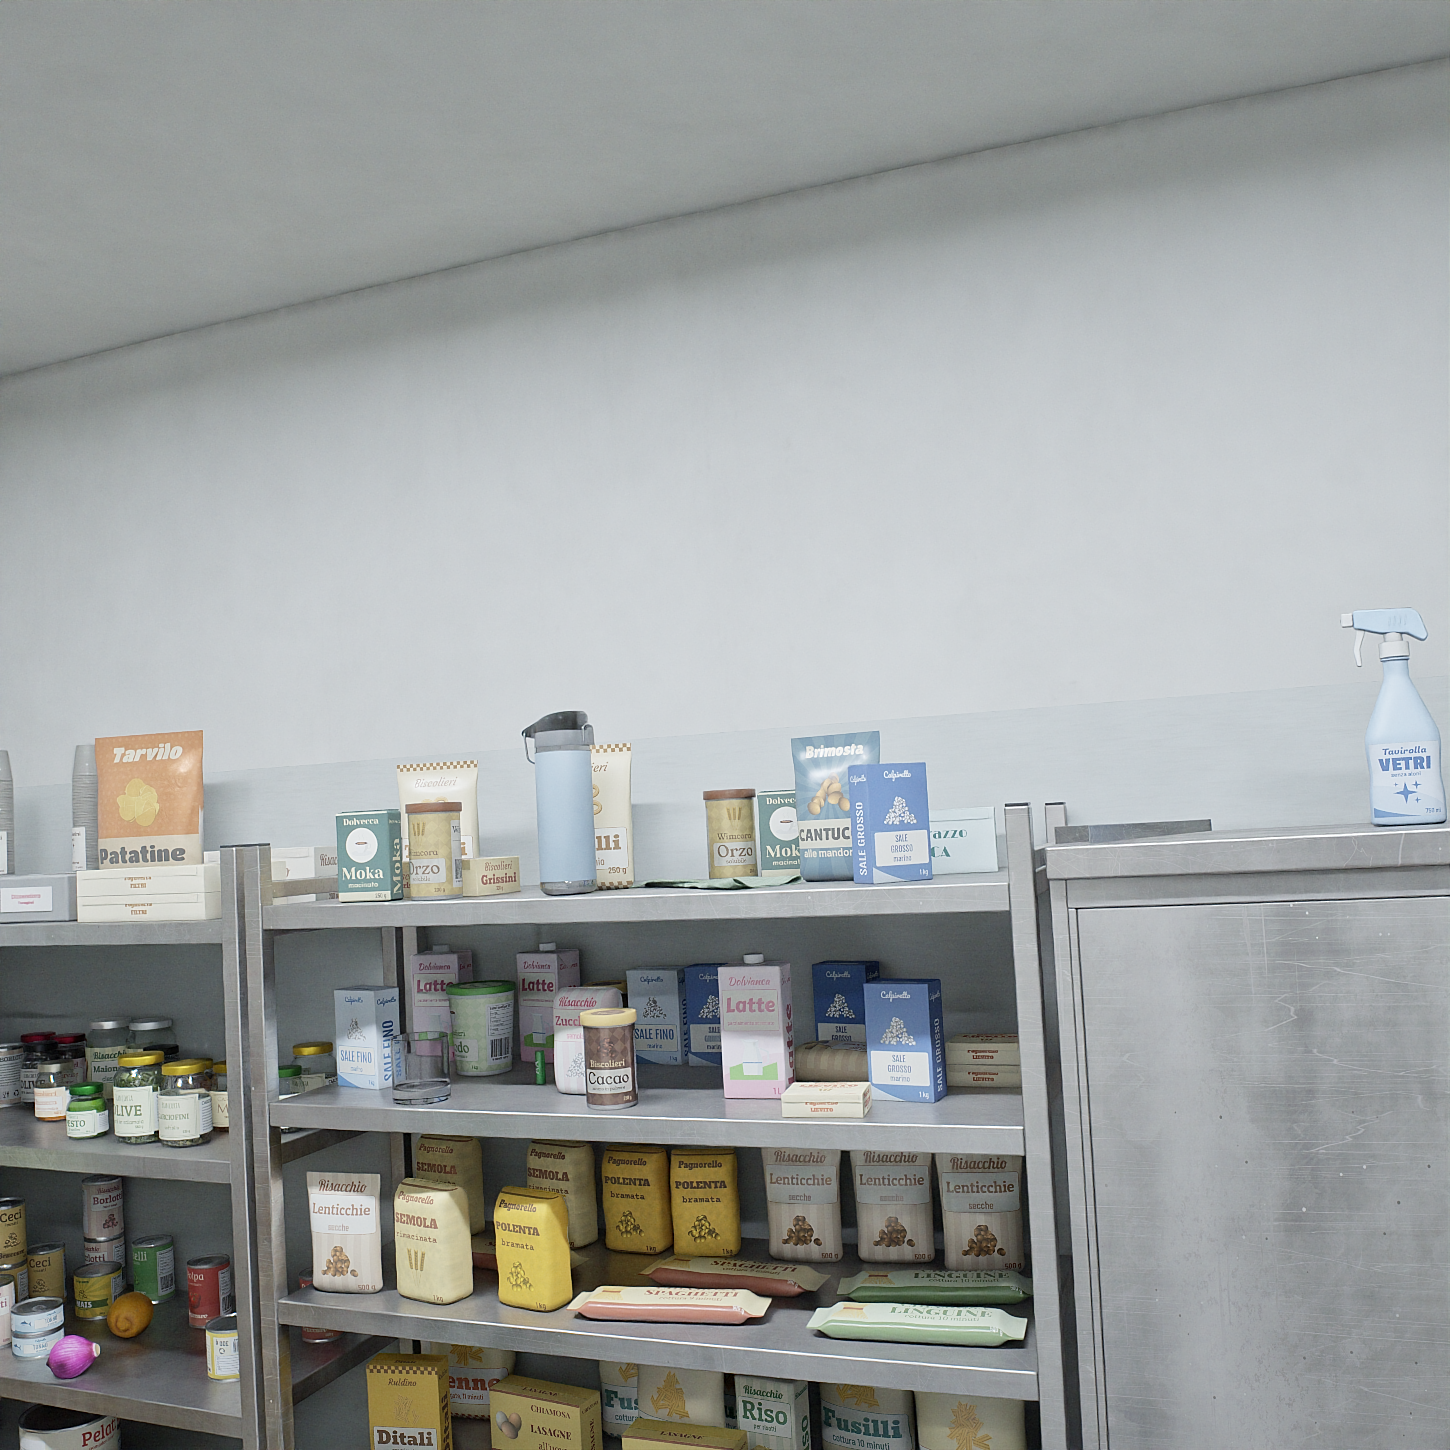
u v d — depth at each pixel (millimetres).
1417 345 1854
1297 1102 1469
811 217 2187
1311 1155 1461
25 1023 2702
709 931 2184
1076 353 2023
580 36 1729
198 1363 2133
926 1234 1939
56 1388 2052
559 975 2160
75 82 1752
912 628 2092
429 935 2370
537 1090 1938
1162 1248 1511
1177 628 1951
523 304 2371
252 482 2564
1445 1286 1405
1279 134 1933
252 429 2571
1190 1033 1513
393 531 2442
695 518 2231
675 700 2227
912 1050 1726
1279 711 1896
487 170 2073
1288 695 1892
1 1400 2681
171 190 2069
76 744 2689
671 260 2273
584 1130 1752
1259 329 1931
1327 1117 1457
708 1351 1675
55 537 2741
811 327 2177
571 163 2067
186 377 2638
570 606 2305
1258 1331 1469
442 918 1844
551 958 2165
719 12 1693
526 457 2352
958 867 1866
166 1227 2547
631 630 2262
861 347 2145
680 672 2226
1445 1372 1400
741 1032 1808
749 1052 1803
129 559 2665
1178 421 1965
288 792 2495
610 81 1841
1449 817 1810
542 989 2172
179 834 2385
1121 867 1528
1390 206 1875
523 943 2303
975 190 2092
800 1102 1669
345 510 2483
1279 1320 1462
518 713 2330
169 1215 2546
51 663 2726
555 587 2318
